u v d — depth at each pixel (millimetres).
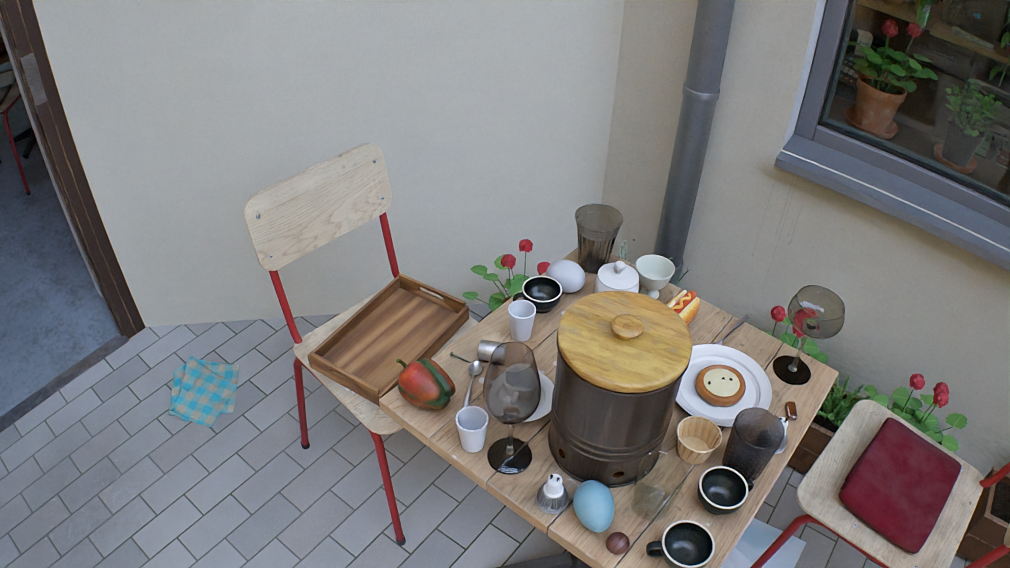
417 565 1640
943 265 1537
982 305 1510
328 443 1917
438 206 2098
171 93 1709
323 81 1770
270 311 2284
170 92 1707
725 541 930
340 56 1730
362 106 1838
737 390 1120
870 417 1444
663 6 1670
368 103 1835
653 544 887
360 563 1635
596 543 930
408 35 1720
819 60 1579
